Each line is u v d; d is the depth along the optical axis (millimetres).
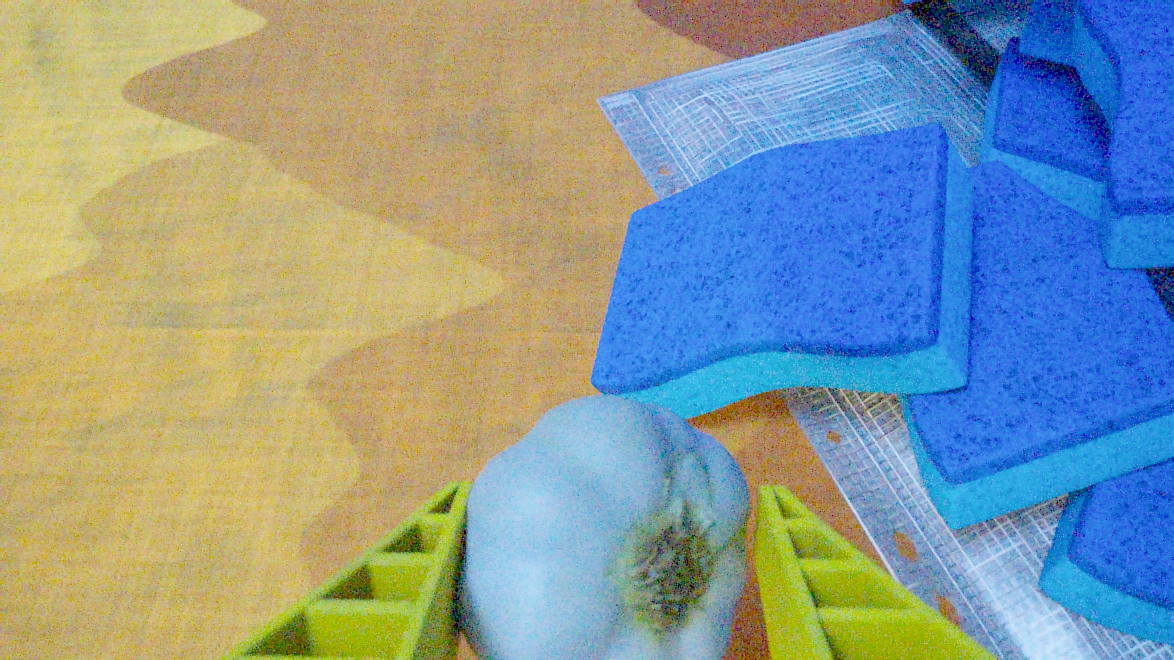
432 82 376
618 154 352
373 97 371
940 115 352
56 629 251
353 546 264
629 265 285
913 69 375
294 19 399
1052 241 255
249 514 270
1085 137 300
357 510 270
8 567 261
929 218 224
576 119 363
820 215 246
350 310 311
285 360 300
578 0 405
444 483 275
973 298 249
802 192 255
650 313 268
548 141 356
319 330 307
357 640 116
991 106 336
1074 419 216
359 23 397
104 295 315
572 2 405
